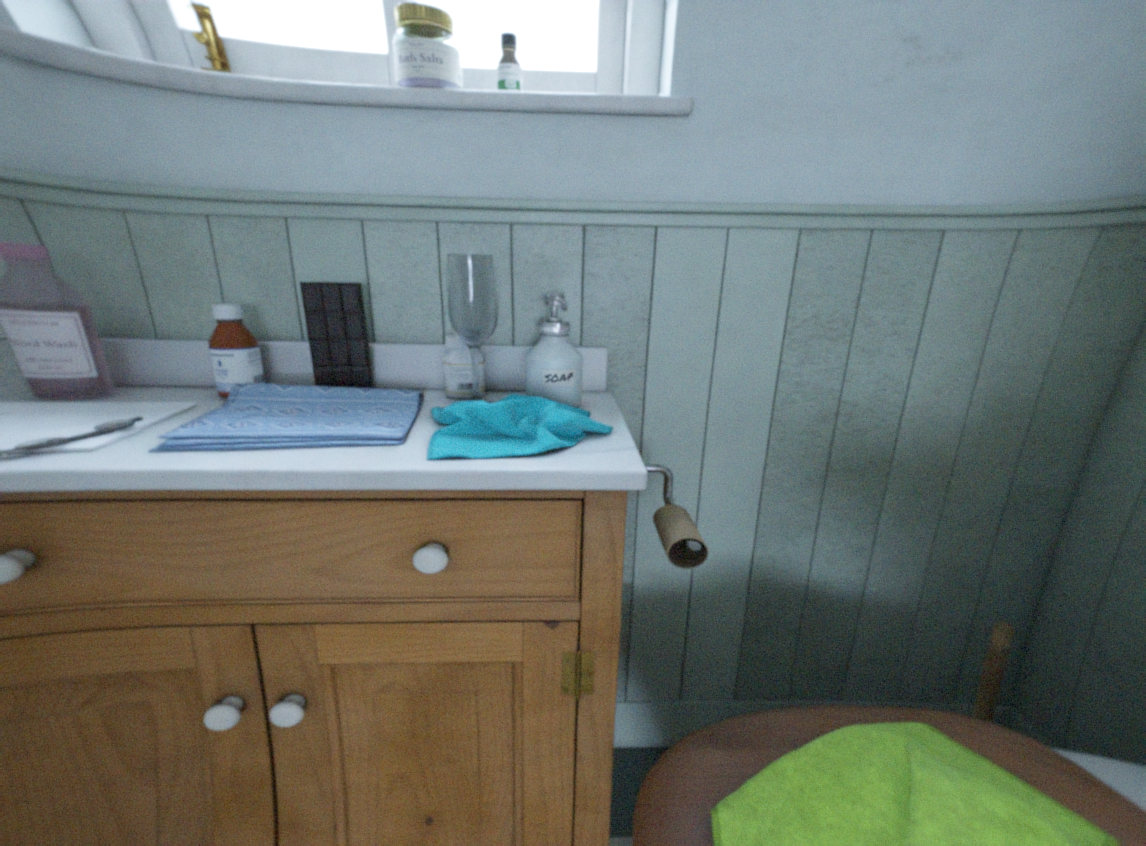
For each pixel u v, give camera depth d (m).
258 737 0.651
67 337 0.741
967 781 0.550
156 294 0.836
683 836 0.535
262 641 0.611
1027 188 0.839
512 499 0.569
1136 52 0.799
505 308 0.855
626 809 1.013
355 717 0.658
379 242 0.821
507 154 0.801
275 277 0.832
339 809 0.692
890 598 1.045
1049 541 1.015
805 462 0.953
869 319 0.879
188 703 0.643
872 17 0.767
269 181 0.804
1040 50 0.789
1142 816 0.612
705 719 1.118
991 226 0.834
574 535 0.585
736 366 0.896
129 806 0.672
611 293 0.853
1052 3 0.777
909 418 0.933
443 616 0.609
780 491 0.969
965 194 0.838
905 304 0.873
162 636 0.605
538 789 0.691
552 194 0.819
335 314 0.788
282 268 0.828
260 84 0.753
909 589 1.040
